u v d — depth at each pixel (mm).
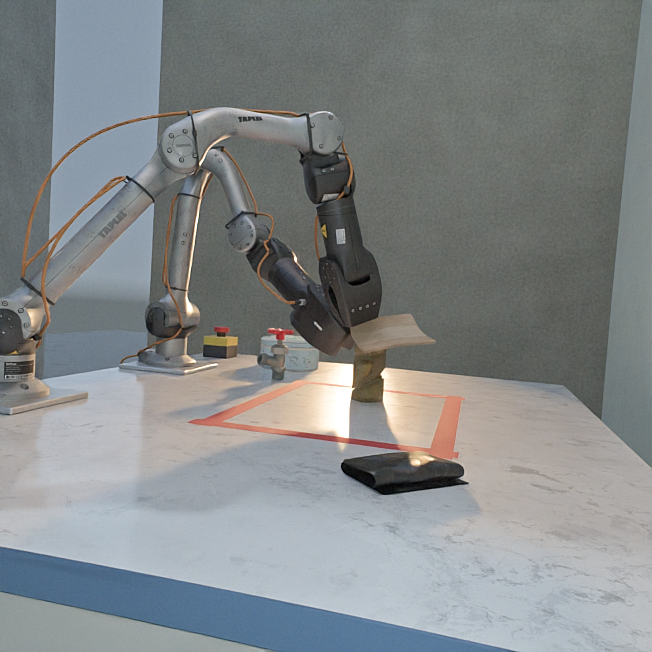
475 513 512
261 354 1199
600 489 609
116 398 915
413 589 369
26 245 849
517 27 3012
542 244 3007
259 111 953
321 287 1100
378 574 386
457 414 967
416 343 967
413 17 3140
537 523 499
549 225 2997
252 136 934
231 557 396
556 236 2990
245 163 3400
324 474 593
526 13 3000
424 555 420
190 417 813
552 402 1168
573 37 2948
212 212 3461
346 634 336
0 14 3390
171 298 1255
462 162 3095
